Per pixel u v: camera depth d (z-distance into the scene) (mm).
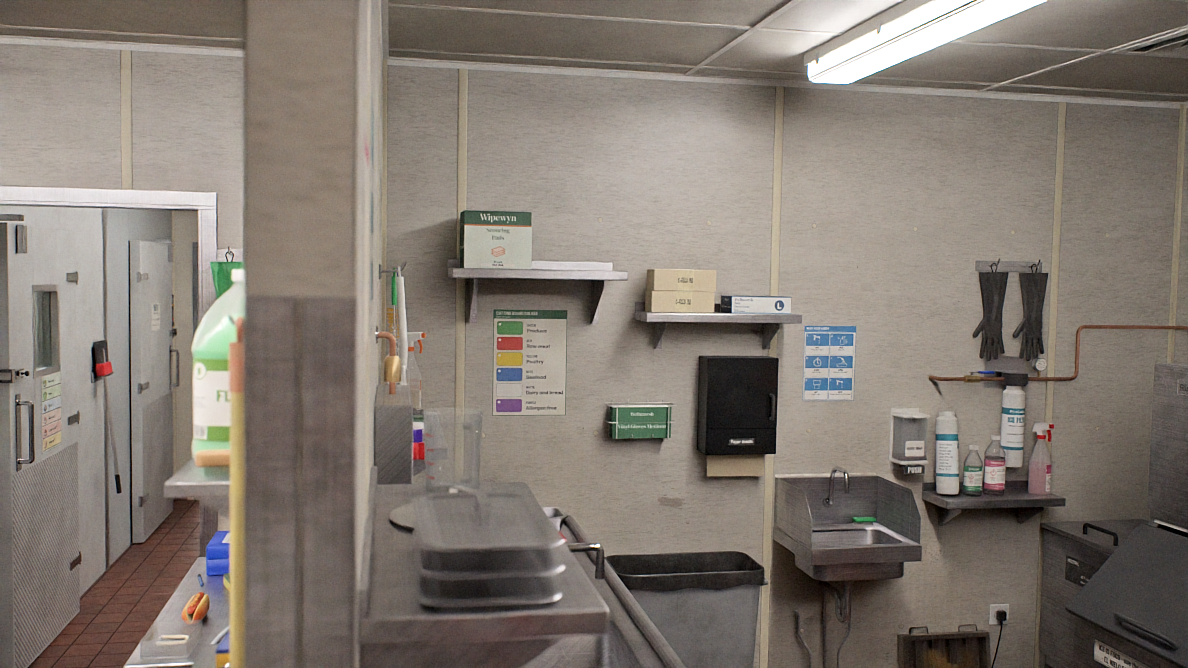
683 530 4087
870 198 4149
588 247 3947
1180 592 3314
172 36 3463
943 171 4201
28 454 4729
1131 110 4344
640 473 4040
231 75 3668
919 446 4148
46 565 4981
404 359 2988
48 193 3573
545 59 3741
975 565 4338
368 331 1573
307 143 999
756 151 4048
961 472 4299
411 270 3827
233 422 1349
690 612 3801
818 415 4164
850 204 4135
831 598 4224
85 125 3589
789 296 4110
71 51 3566
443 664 1322
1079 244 4337
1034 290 4265
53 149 3574
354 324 1016
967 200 4229
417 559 1453
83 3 3068
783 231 4089
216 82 3660
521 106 3866
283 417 1008
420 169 3811
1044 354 4338
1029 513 4278
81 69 3576
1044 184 4289
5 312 4474
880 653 4280
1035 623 4407
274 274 1001
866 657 4270
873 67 3293
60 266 5169
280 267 1002
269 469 1009
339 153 1005
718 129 4014
